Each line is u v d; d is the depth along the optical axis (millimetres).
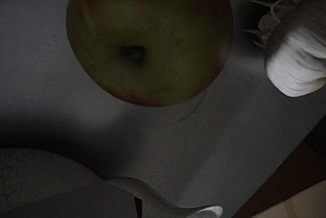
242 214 1129
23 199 182
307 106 269
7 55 215
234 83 250
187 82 172
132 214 63
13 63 217
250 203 1154
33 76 222
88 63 180
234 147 268
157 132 252
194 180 271
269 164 280
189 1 158
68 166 211
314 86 206
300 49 194
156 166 261
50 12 212
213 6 165
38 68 221
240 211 1142
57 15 213
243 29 238
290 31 196
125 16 157
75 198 58
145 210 199
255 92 256
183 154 262
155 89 176
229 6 179
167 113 248
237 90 253
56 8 211
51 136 238
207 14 163
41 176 195
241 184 281
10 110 227
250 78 252
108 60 177
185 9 158
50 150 241
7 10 206
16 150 208
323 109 273
